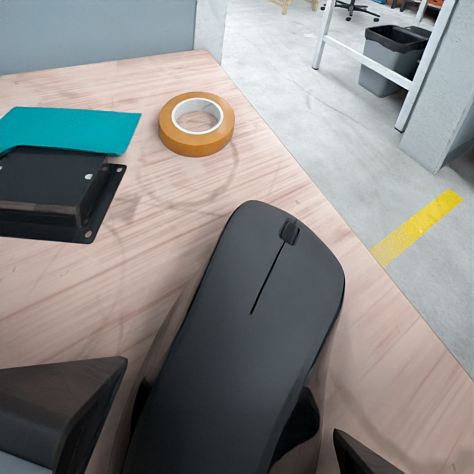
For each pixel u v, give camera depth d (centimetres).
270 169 18.5
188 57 32.1
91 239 13.3
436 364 10.7
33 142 18.3
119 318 10.9
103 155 16.1
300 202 16.4
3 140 18.2
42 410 5.4
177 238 13.9
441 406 9.7
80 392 6.4
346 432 9.0
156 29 30.8
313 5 325.9
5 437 5.0
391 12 361.7
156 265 12.7
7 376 6.2
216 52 35.7
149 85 26.0
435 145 110.7
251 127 22.1
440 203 100.2
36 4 24.4
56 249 12.9
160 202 15.5
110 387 7.6
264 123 22.7
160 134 19.7
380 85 160.2
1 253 12.5
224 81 28.0
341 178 106.0
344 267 13.5
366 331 11.4
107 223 14.2
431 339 11.3
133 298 11.5
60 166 15.2
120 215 14.6
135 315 11.1
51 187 14.0
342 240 14.6
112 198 15.3
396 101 161.3
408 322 11.8
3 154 16.1
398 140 129.8
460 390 10.1
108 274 12.2
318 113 142.7
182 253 13.3
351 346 10.9
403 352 10.9
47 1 24.7
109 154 16.6
